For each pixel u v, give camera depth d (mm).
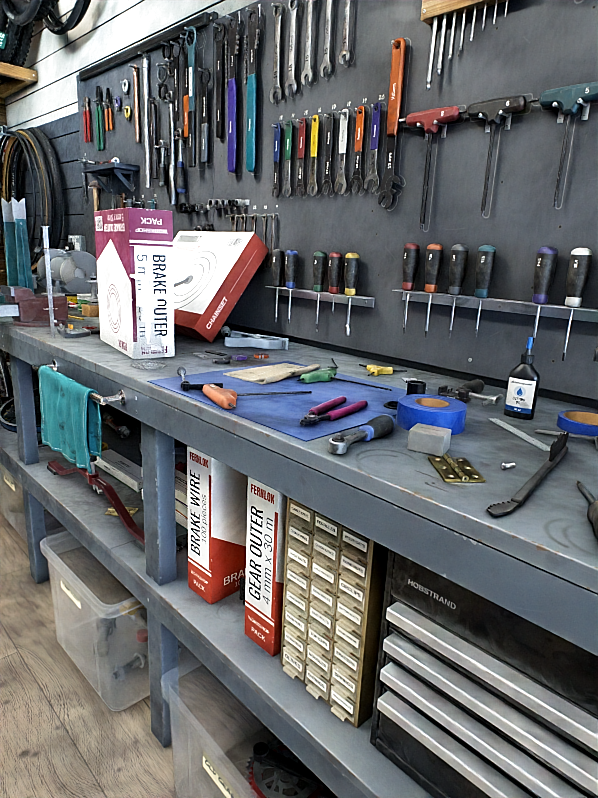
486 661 655
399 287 1298
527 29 1008
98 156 2308
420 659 724
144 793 1221
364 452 749
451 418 829
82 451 1216
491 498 624
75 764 1281
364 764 815
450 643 682
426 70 1165
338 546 843
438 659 723
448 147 1155
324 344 1533
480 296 1114
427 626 712
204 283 1567
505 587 562
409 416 845
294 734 898
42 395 1349
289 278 1516
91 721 1398
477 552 580
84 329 1583
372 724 834
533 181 1040
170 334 1309
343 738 857
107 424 2275
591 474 709
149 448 1149
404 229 1264
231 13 1580
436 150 1176
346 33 1280
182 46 1743
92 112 2288
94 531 1432
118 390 1161
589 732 564
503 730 638
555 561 517
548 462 719
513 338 1114
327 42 1326
